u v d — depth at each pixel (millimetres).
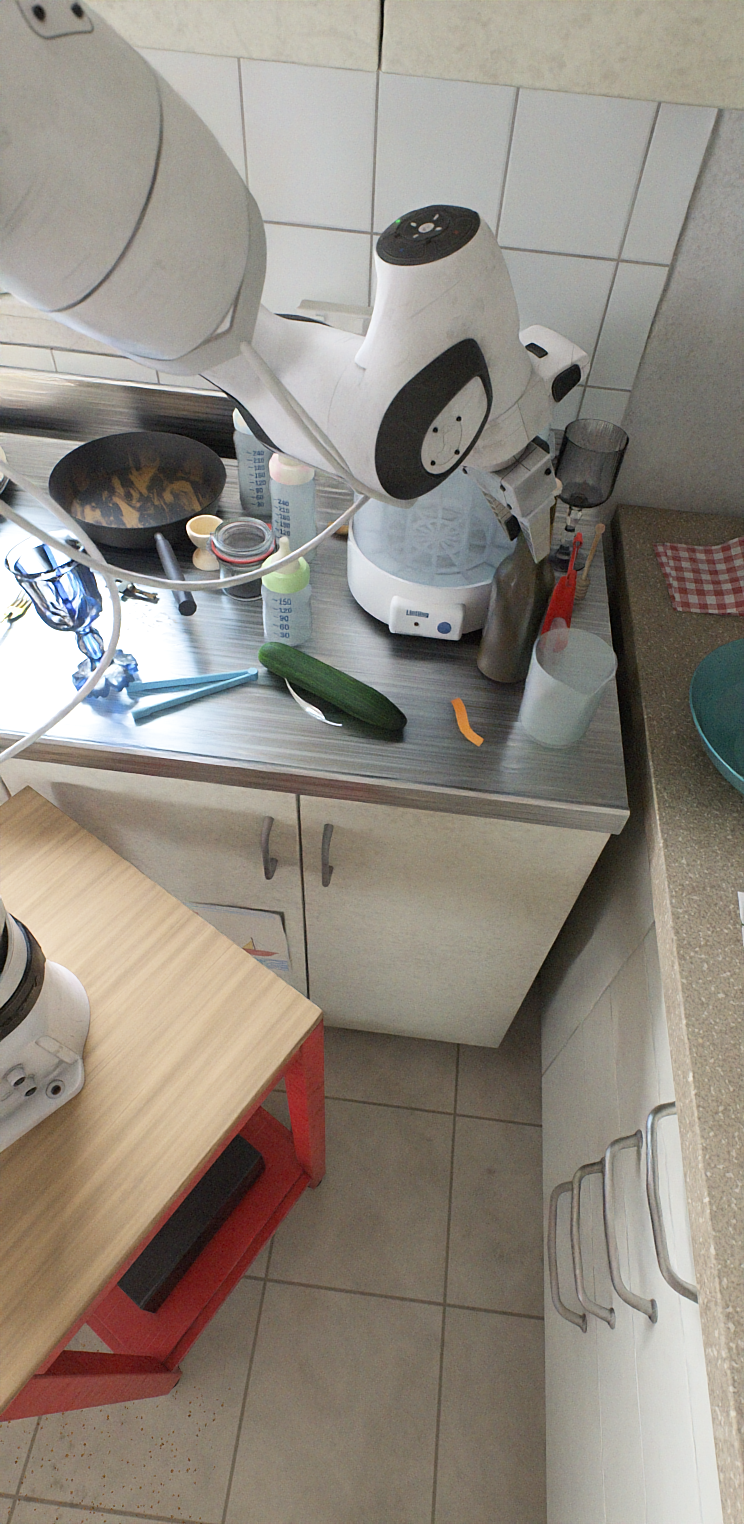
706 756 883
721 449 1121
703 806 838
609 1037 1024
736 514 1198
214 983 772
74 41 281
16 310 1045
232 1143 1202
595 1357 924
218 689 897
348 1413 1206
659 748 886
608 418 1095
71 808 962
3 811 880
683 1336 702
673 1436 694
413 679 930
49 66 274
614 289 968
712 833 817
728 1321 555
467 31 567
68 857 849
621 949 1020
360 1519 1134
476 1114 1488
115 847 1026
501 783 841
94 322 353
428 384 508
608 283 964
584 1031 1148
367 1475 1163
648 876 950
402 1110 1484
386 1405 1214
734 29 550
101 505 1097
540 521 723
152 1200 653
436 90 839
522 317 1005
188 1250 1116
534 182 892
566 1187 1068
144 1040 734
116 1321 1139
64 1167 664
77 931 797
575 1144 1121
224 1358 1238
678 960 725
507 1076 1535
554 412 1097
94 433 1190
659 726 907
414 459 526
